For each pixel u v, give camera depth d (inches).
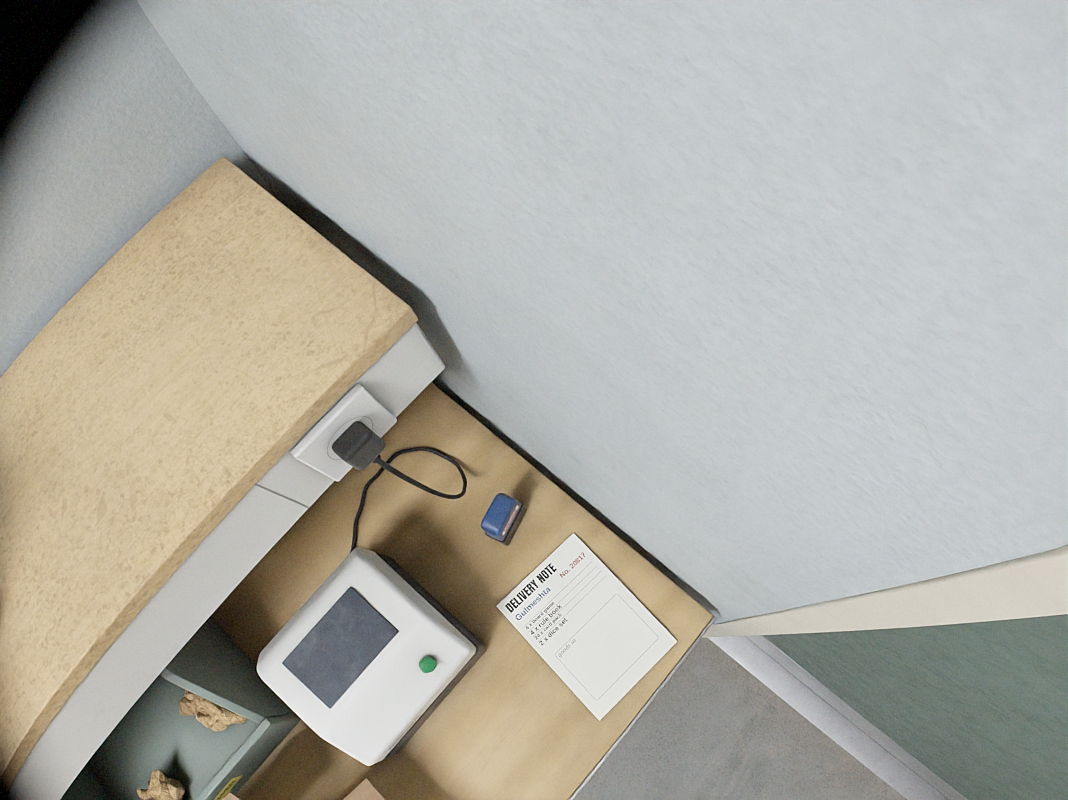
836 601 16.19
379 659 27.38
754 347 8.91
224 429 18.84
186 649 28.02
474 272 15.34
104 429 18.91
